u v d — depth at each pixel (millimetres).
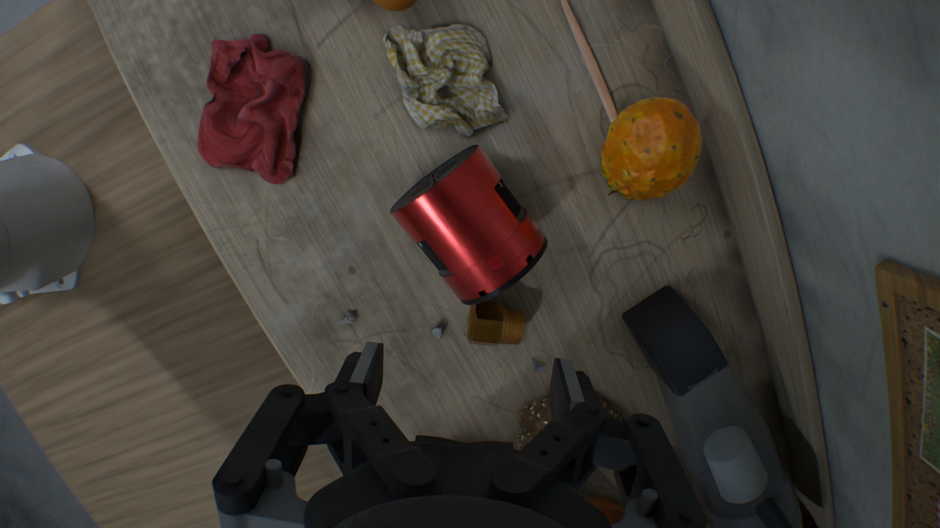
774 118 401
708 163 511
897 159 287
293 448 181
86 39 500
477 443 168
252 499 134
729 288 551
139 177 551
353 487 141
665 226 523
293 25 432
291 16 429
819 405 528
